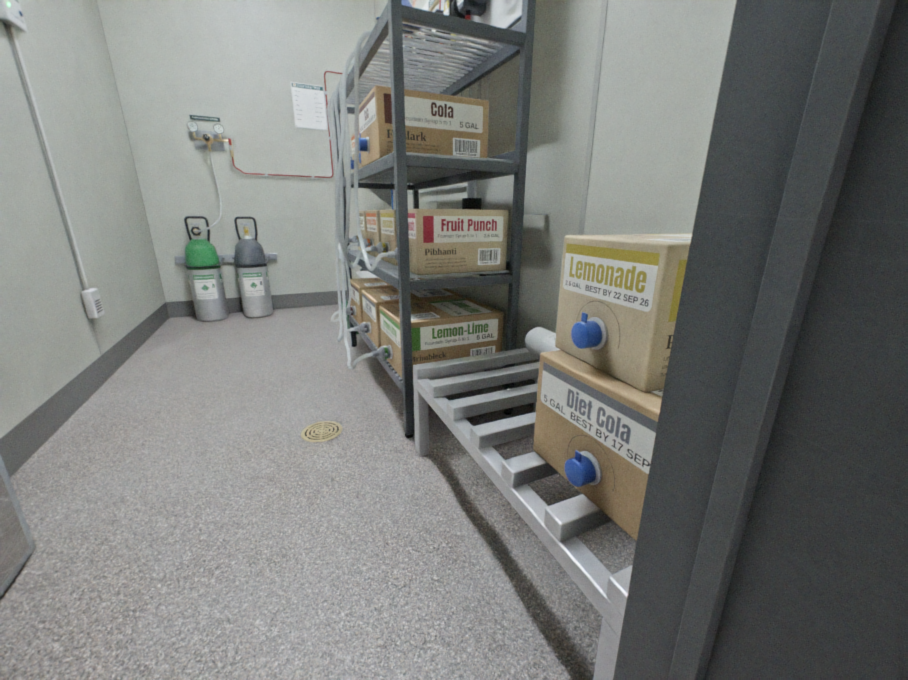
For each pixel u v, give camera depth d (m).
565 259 0.675
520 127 1.218
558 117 1.247
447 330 1.357
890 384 0.179
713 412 0.255
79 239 1.724
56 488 1.105
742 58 0.217
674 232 0.931
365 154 1.418
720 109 0.230
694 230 0.252
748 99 0.217
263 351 2.201
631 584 0.340
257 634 0.725
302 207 3.046
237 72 2.663
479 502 1.057
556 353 0.700
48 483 1.126
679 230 0.919
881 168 0.174
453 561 0.878
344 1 2.803
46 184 1.530
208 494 1.082
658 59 0.920
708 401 0.257
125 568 0.859
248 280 2.822
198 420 1.466
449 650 0.700
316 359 2.086
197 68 2.574
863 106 0.175
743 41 0.216
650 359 0.529
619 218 1.073
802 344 0.207
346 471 1.180
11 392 1.197
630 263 0.542
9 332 1.221
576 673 0.668
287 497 1.071
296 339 2.415
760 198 0.217
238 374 1.885
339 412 1.530
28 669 0.674
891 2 0.163
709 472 0.262
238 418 1.481
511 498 0.714
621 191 1.057
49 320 1.431
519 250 1.336
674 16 0.875
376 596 0.797
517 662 0.683
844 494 0.199
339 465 1.208
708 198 0.242
